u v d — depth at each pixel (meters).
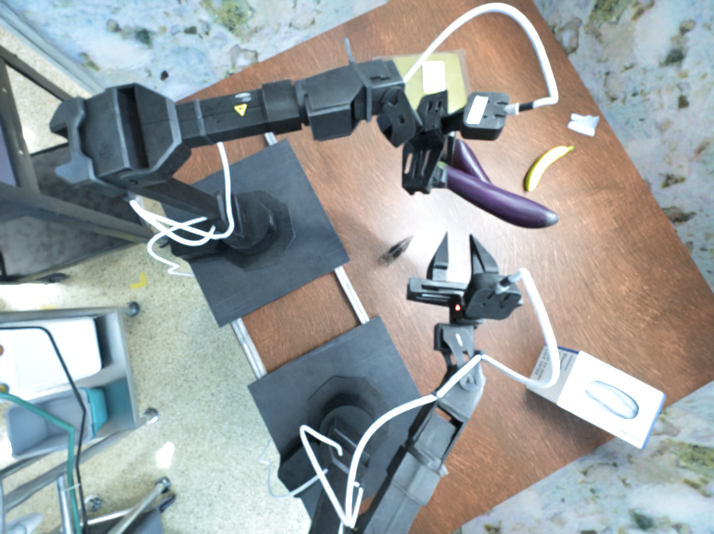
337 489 0.475
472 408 0.324
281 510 1.371
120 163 0.289
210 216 0.530
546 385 0.244
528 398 0.736
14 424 1.086
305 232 0.741
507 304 0.294
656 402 0.626
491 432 0.728
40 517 0.976
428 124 0.364
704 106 0.616
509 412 0.733
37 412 0.838
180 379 1.419
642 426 0.621
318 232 0.741
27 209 0.817
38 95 1.539
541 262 0.767
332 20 0.798
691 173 0.689
